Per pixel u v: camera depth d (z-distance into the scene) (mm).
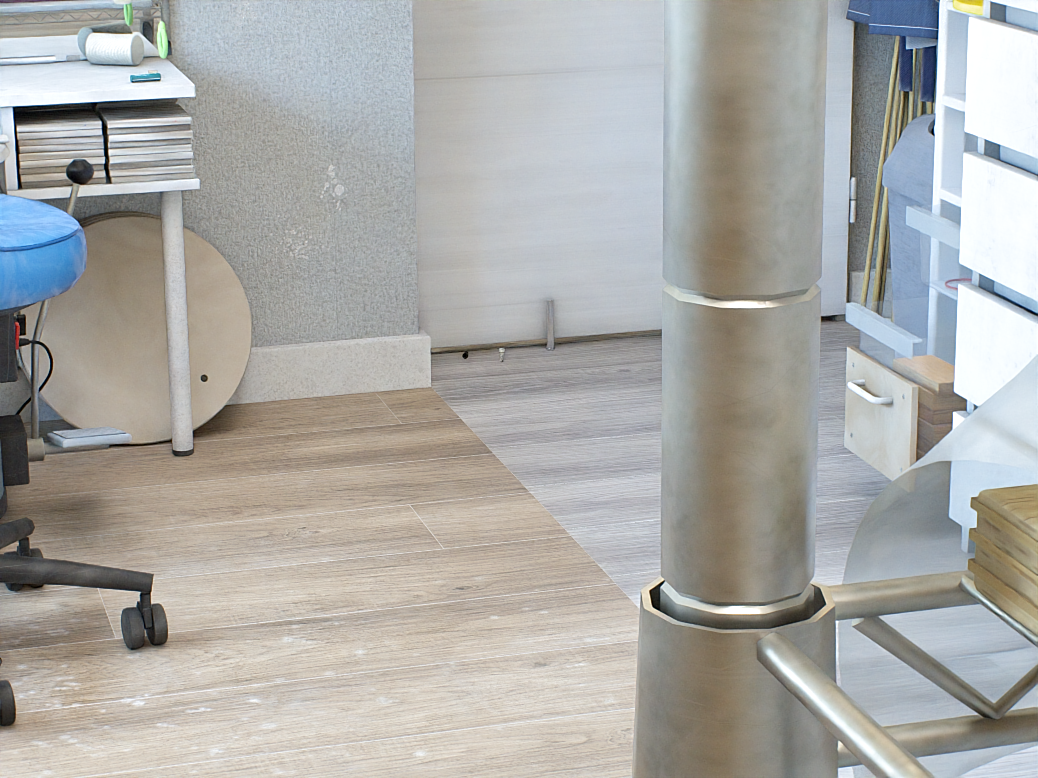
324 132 3909
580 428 3828
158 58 3783
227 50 3834
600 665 2910
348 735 2724
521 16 4122
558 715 2771
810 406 401
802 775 410
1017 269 3019
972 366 3160
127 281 3788
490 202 4190
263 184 3904
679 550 406
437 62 4102
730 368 393
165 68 3686
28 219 2861
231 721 2763
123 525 3406
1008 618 409
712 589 404
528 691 2837
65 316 3756
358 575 3208
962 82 3390
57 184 3526
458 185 4167
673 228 395
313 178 3923
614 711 2780
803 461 401
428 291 4200
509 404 3957
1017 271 3020
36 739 2721
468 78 4124
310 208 3935
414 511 3452
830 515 3423
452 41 4100
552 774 2623
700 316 393
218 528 3390
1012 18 3067
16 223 2837
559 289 4265
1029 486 414
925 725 433
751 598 403
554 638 2992
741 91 381
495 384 4070
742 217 386
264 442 3769
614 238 4269
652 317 4326
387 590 3154
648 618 411
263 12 3834
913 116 4322
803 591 411
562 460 3673
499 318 4248
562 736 2716
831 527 3375
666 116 393
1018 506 404
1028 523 397
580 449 3724
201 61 3827
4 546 3061
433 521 3410
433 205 4164
